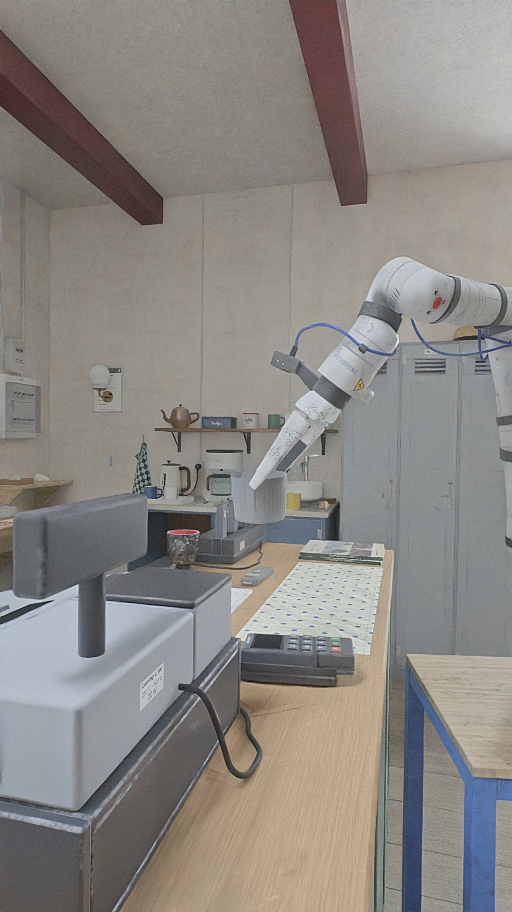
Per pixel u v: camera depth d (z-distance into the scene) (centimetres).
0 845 37.0
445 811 190.6
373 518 292.4
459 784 205.7
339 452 342.8
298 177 338.0
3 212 345.1
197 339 365.6
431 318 77.7
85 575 41.8
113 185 315.5
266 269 352.3
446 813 189.6
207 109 270.5
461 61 235.1
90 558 42.4
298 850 47.3
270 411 353.7
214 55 233.1
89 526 42.2
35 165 328.5
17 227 360.2
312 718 69.6
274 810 52.3
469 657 122.3
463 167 320.6
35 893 36.3
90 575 42.5
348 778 57.4
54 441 395.7
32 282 375.5
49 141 270.4
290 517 295.9
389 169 327.0
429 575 285.7
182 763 51.5
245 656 79.8
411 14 210.0
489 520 277.6
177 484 344.8
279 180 342.1
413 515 287.1
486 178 317.5
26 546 37.1
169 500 314.4
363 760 60.7
